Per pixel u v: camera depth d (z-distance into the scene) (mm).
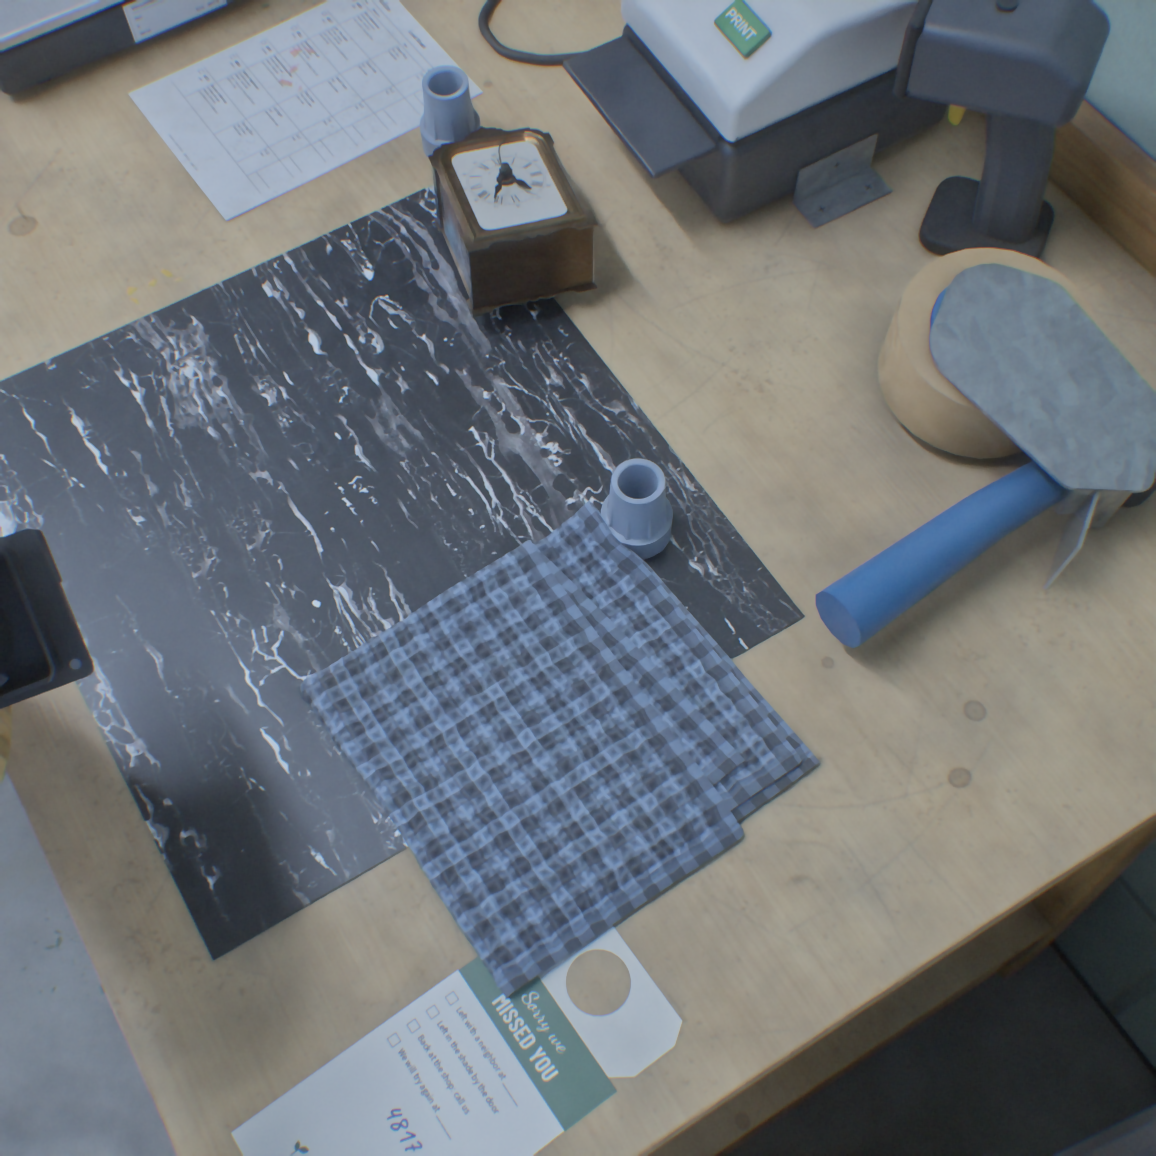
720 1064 695
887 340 847
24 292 936
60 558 839
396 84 1016
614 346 903
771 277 926
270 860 749
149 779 772
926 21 800
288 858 749
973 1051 1523
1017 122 841
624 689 779
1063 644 796
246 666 802
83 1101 1526
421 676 786
